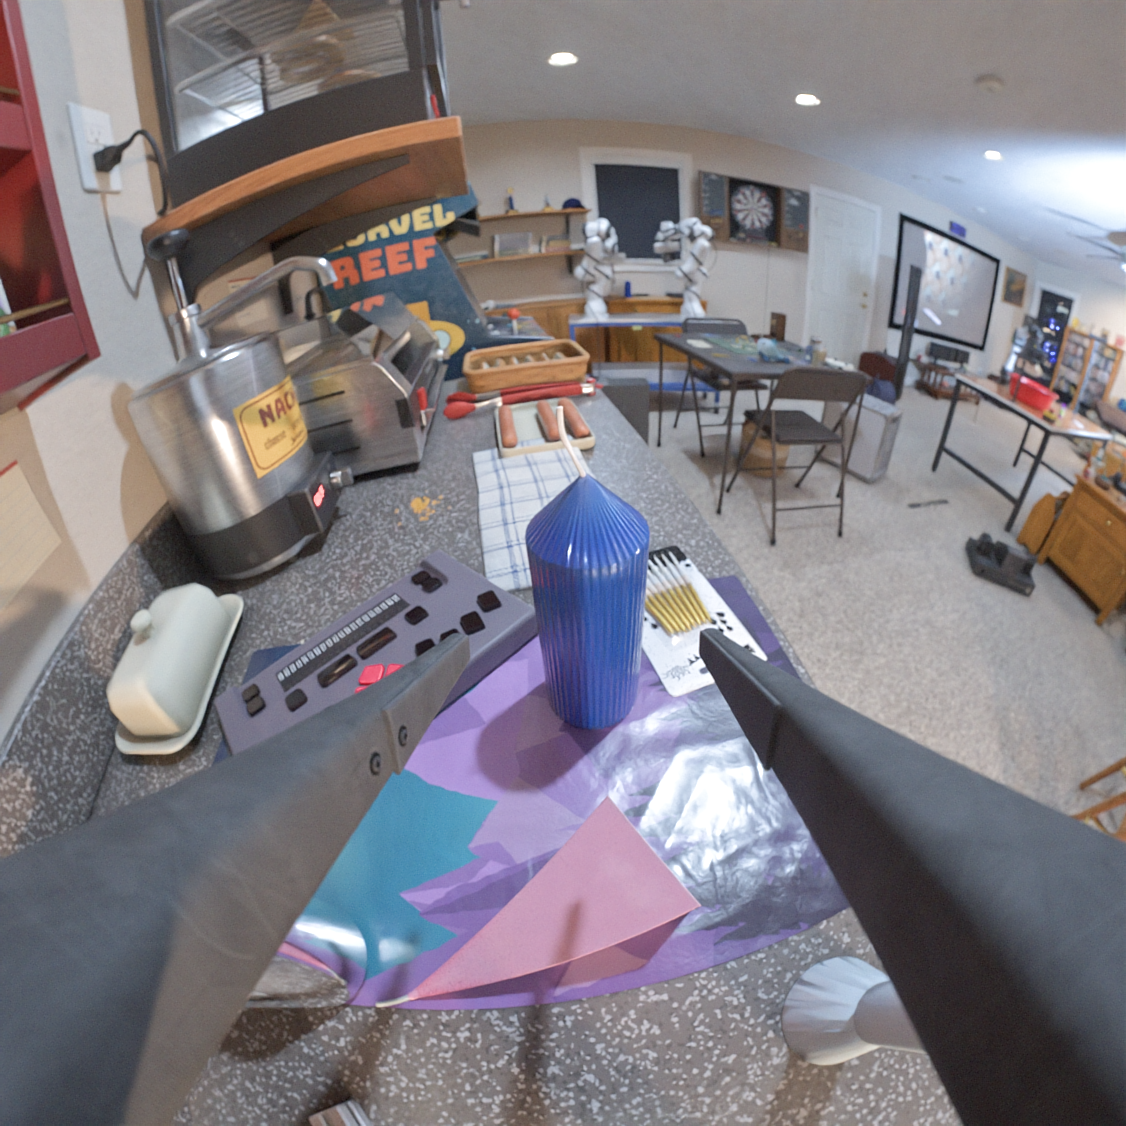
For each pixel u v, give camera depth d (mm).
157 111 190
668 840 210
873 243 2969
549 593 205
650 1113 95
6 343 100
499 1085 111
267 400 348
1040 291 2942
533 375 754
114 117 152
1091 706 868
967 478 2284
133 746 241
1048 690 999
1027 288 3053
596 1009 143
